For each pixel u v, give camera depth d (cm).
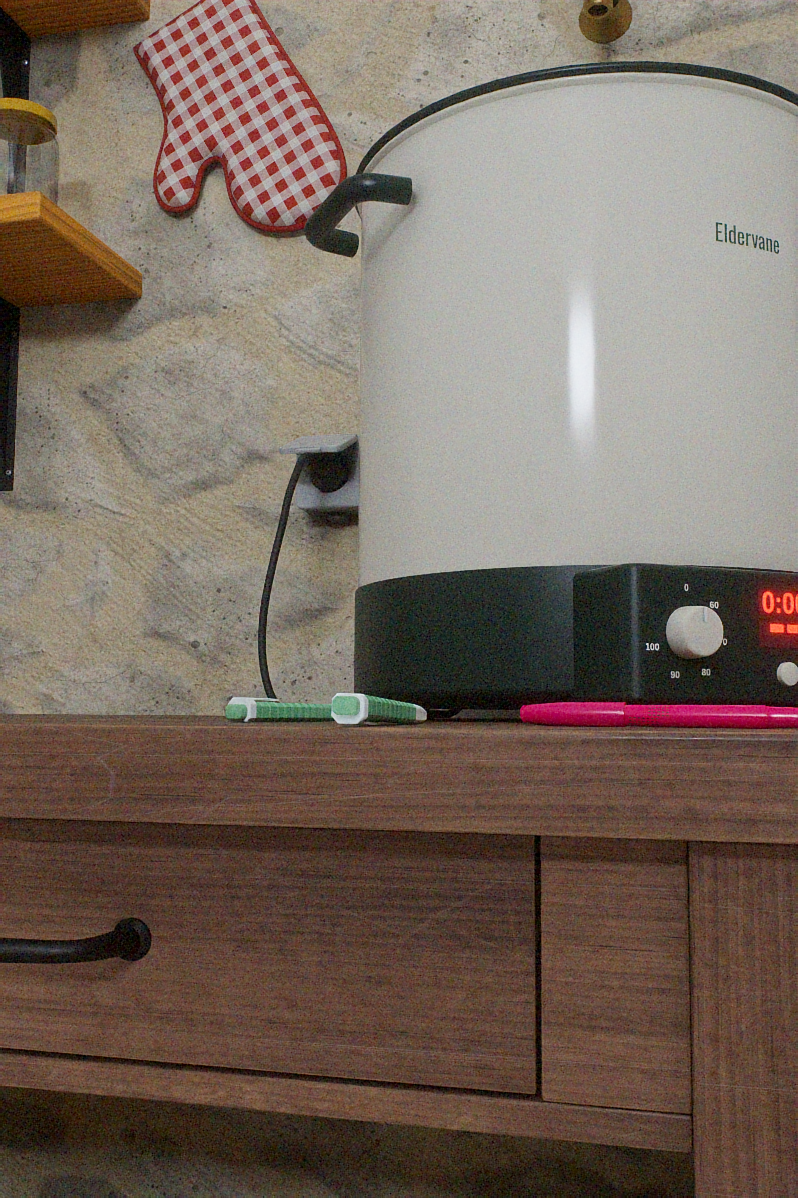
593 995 50.8
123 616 122.0
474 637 71.4
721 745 46.9
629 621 64.1
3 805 54.6
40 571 125.0
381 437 79.9
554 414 70.6
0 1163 119.5
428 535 74.6
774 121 74.4
